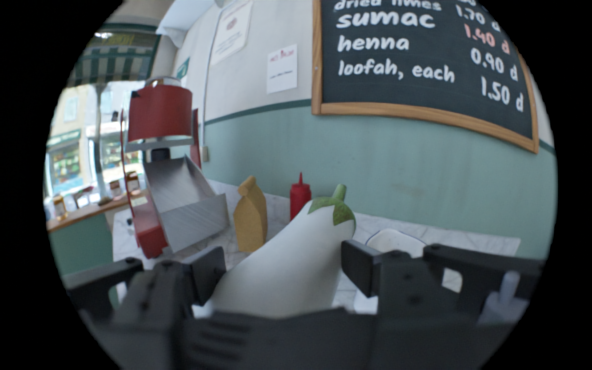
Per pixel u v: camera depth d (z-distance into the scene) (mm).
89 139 3272
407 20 197
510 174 164
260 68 469
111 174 5199
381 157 361
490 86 140
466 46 137
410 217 351
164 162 376
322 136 426
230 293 59
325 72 360
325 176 449
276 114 481
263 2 375
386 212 383
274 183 546
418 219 340
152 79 269
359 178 402
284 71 426
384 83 298
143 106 256
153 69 772
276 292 62
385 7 207
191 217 280
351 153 397
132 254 265
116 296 356
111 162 5677
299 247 88
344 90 351
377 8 219
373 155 370
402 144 327
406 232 348
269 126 505
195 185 400
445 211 297
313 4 287
